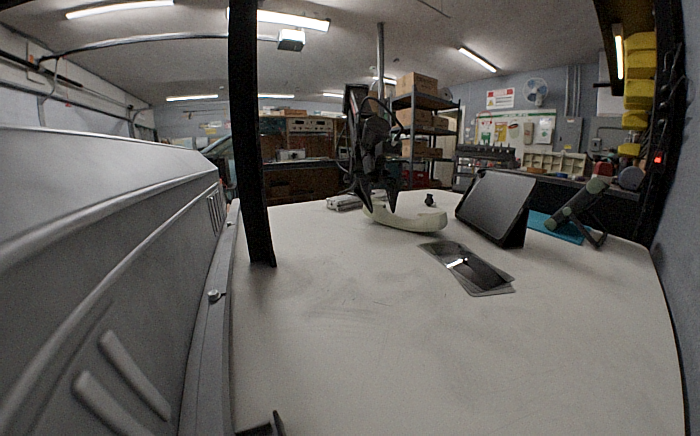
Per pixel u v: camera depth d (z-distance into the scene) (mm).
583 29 1288
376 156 447
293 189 2370
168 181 139
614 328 138
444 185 2830
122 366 50
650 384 73
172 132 4544
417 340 175
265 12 1627
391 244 379
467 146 2048
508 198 361
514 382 121
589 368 111
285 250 357
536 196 607
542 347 145
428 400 121
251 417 108
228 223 389
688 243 136
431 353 160
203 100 4638
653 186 285
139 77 2491
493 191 410
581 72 2005
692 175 148
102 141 89
